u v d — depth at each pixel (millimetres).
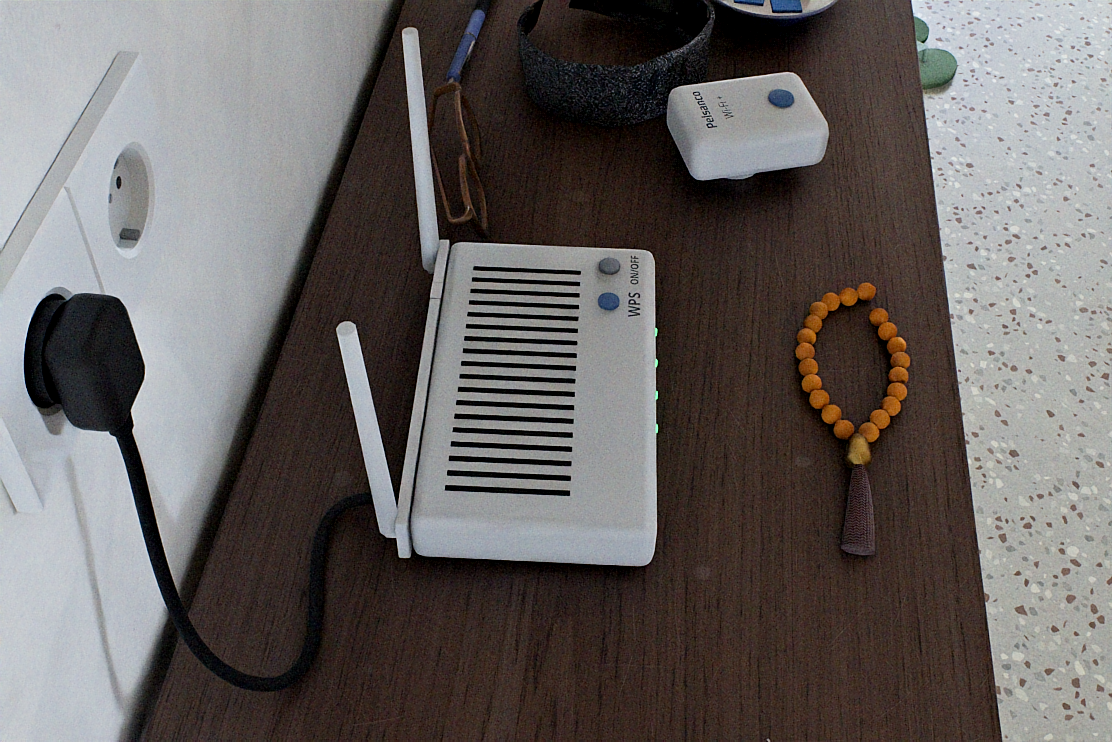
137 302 531
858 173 847
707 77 916
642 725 584
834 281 779
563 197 827
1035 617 1551
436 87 904
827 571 641
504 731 581
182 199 597
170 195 555
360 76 916
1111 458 1715
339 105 865
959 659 609
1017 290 1926
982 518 1647
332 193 869
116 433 484
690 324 753
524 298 715
